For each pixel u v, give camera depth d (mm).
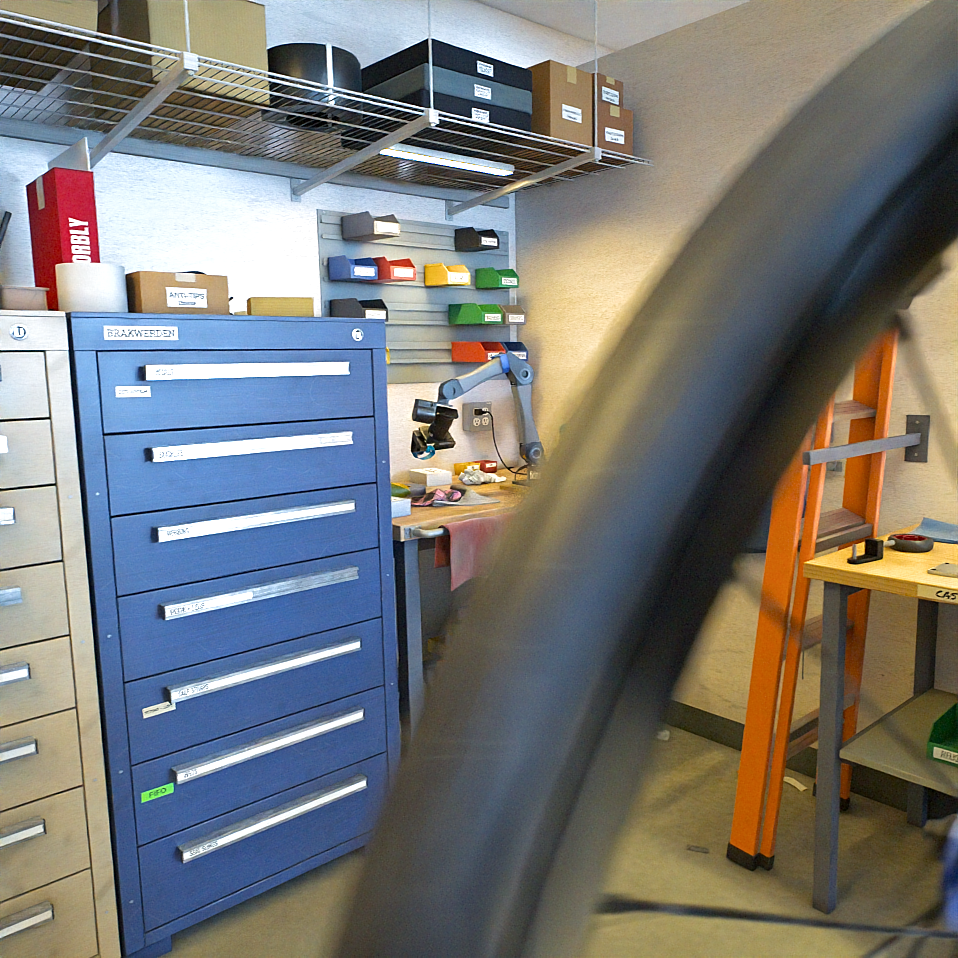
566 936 131
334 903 2089
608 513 121
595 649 120
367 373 2113
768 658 2108
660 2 3245
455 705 119
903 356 2321
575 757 125
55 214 1828
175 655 1846
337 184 2837
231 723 1950
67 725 1708
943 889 298
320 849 2145
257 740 1989
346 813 2189
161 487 1793
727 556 139
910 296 169
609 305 3074
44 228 1900
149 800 1836
